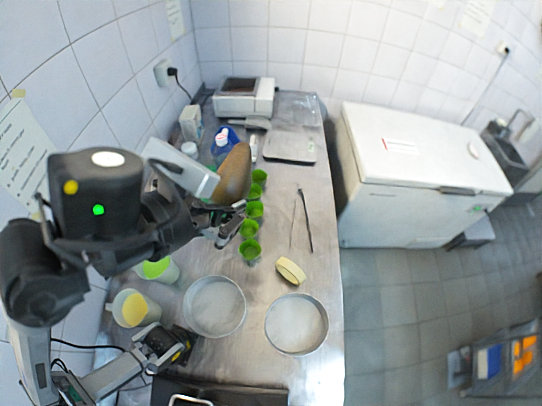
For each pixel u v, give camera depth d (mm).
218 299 544
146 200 191
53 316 92
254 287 572
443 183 837
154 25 590
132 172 132
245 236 621
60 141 336
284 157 841
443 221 1140
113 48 435
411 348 1084
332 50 992
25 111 225
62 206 95
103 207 122
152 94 695
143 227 178
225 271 595
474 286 1300
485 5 532
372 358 1071
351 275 1411
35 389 70
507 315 1083
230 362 449
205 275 584
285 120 1015
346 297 1320
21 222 97
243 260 617
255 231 672
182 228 212
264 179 788
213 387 370
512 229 1619
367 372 1019
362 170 863
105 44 399
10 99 182
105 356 405
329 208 733
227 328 500
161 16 612
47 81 261
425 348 1070
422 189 888
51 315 91
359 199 983
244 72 1134
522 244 1495
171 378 370
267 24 901
